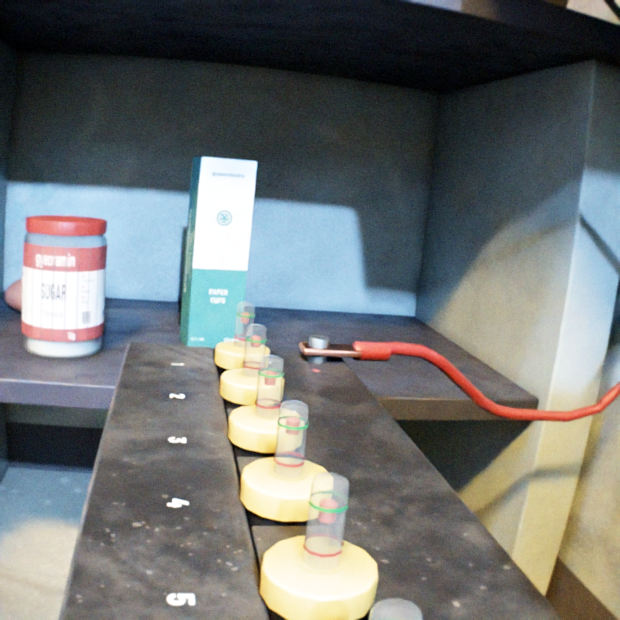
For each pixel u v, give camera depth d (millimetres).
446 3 631
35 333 764
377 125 1205
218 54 1031
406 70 1018
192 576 246
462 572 267
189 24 815
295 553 240
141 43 961
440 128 1206
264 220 1201
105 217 1140
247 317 524
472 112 1067
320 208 1217
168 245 1174
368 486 346
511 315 914
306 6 686
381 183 1231
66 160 1103
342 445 400
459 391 825
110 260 1158
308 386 509
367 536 293
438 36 756
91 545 256
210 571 251
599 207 761
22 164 1087
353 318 1211
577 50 702
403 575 262
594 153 744
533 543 850
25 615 776
